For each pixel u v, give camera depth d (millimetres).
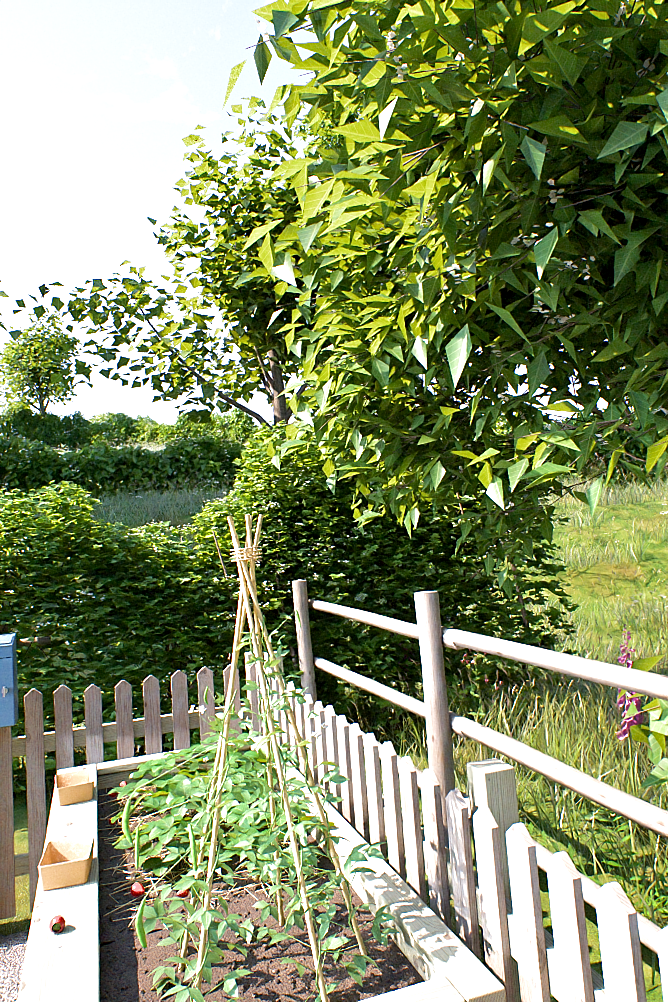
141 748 5276
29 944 1500
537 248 2293
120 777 2732
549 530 4965
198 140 19223
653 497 10738
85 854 1892
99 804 2508
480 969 1300
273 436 4335
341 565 5566
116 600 4634
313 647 5001
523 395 3679
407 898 1565
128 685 3175
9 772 2997
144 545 5040
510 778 1519
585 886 2243
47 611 4629
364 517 4147
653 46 2628
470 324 3386
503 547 4762
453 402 4157
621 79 2617
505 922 1369
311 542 5091
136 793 2390
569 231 2673
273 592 5018
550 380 3778
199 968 1324
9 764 3000
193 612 5444
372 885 1635
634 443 17919
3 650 2818
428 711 3013
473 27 2431
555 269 2651
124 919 1727
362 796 2059
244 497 5649
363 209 2266
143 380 19419
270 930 1598
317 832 2074
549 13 1865
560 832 3415
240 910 1725
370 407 4185
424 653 3031
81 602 4554
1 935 2931
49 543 4544
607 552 9118
